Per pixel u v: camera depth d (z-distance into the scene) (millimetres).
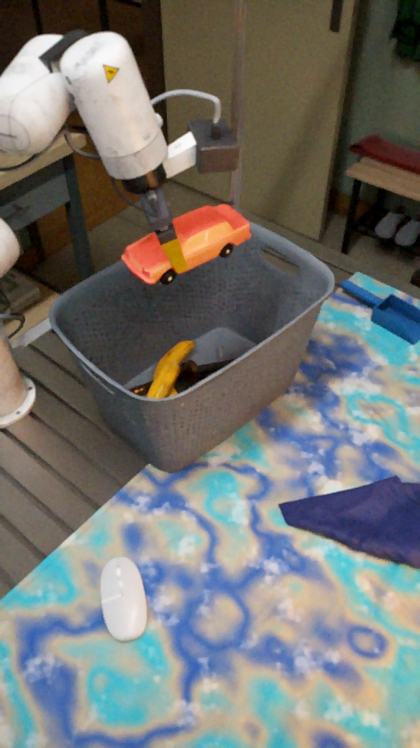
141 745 706
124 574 825
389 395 1065
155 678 756
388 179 2415
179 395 770
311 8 2220
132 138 656
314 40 2284
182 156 713
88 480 952
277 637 788
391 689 745
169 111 2947
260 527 895
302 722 722
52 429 1030
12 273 2294
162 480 950
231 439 1003
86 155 724
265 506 918
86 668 764
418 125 2522
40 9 5100
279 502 923
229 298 1132
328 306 1224
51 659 771
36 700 739
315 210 2743
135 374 1087
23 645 783
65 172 1812
